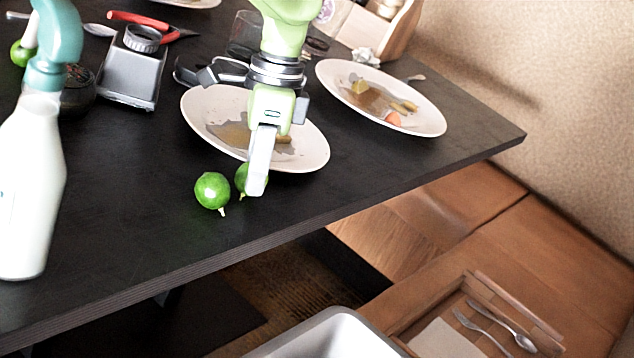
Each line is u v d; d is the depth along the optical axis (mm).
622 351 1308
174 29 1202
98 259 642
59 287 589
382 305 1301
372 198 1000
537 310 1531
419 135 1203
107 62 874
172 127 918
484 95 2151
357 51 1481
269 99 749
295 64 814
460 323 1331
